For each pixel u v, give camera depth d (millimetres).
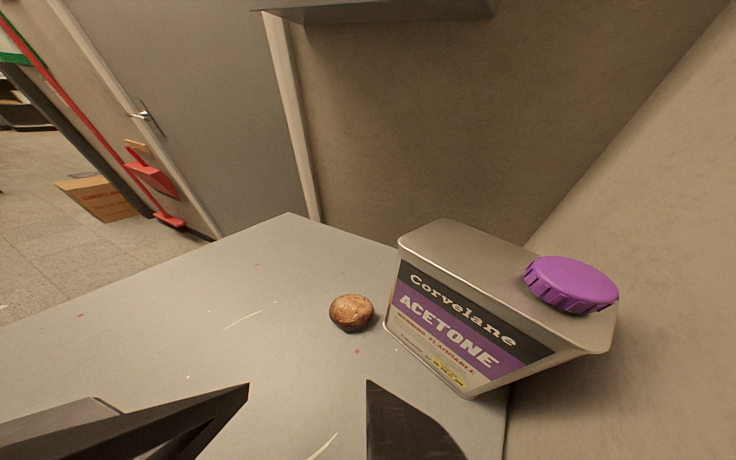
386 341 232
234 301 261
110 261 1307
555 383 157
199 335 223
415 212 527
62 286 1132
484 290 110
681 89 200
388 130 425
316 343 225
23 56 877
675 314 105
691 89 186
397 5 257
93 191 1506
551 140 323
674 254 122
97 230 1552
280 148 599
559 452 126
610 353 127
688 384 87
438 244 142
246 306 256
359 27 339
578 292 94
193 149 814
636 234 158
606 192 234
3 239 1400
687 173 143
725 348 82
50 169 2408
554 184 358
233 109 583
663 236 135
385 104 396
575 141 312
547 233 350
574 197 318
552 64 274
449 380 194
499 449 166
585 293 94
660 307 114
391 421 62
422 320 171
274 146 604
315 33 373
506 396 197
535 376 184
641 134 227
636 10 224
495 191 408
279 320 244
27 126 3622
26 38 837
